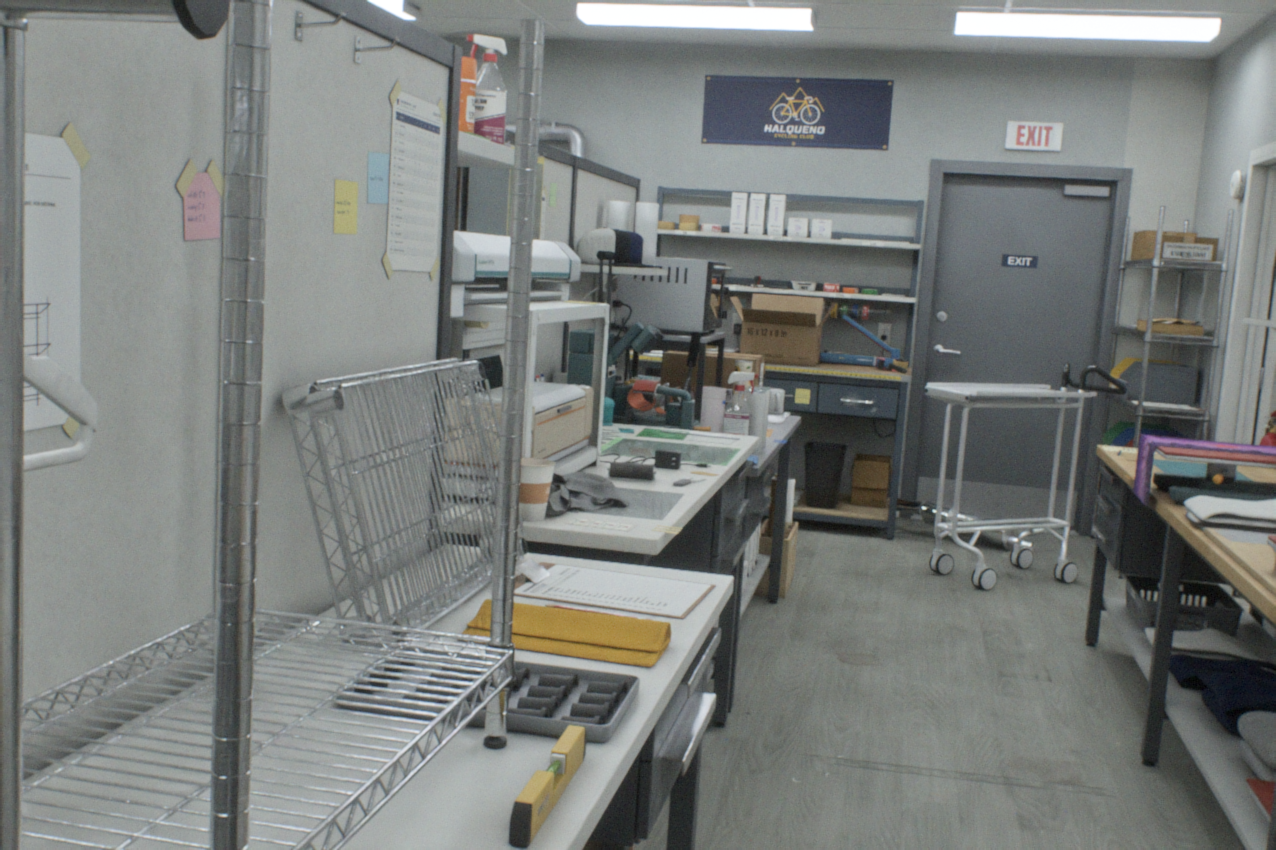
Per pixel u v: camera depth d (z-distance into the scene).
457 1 6.709
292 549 1.785
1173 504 3.726
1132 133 7.103
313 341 1.791
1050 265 7.353
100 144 1.291
